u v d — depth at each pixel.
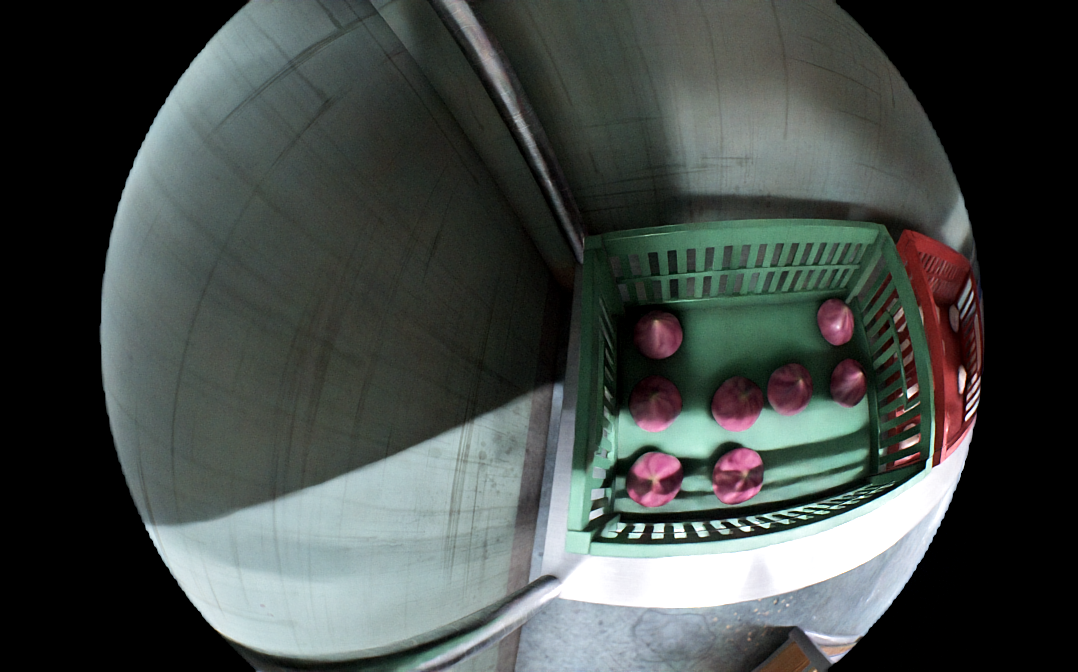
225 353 0.132
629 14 0.207
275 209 0.165
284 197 0.171
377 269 0.270
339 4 0.133
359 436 0.240
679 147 0.371
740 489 0.272
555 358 0.696
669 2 0.177
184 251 0.093
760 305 0.391
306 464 0.184
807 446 0.290
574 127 0.375
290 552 0.143
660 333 0.382
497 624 0.193
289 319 0.185
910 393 0.201
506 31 0.247
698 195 0.442
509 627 0.202
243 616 0.055
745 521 0.258
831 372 0.309
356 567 0.199
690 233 0.295
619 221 0.531
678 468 0.322
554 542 0.365
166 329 0.082
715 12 0.167
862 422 0.258
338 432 0.220
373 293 0.266
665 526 0.301
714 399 0.343
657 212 0.495
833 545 0.207
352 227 0.240
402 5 0.192
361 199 0.246
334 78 0.182
